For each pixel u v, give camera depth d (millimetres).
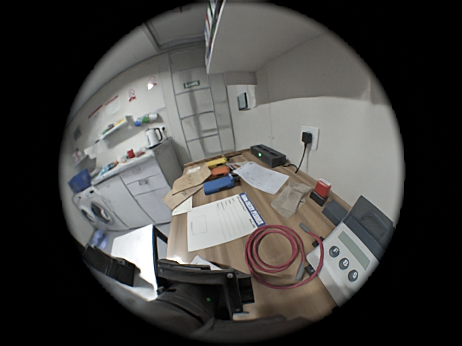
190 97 1008
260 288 109
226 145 1445
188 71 826
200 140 1309
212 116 1203
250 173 428
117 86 534
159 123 1035
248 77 469
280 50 207
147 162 699
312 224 198
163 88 840
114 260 106
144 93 774
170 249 193
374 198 104
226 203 325
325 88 175
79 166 579
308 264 121
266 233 209
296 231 197
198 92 1005
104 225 763
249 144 959
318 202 240
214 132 1312
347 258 67
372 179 113
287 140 461
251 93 611
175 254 183
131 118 820
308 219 214
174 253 185
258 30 115
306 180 351
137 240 276
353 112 127
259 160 568
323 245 112
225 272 79
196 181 453
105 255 82
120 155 987
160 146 804
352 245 78
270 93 440
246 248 186
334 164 245
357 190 165
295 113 350
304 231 181
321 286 69
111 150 888
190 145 1299
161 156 824
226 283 67
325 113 221
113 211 758
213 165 560
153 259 222
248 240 202
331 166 259
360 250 59
